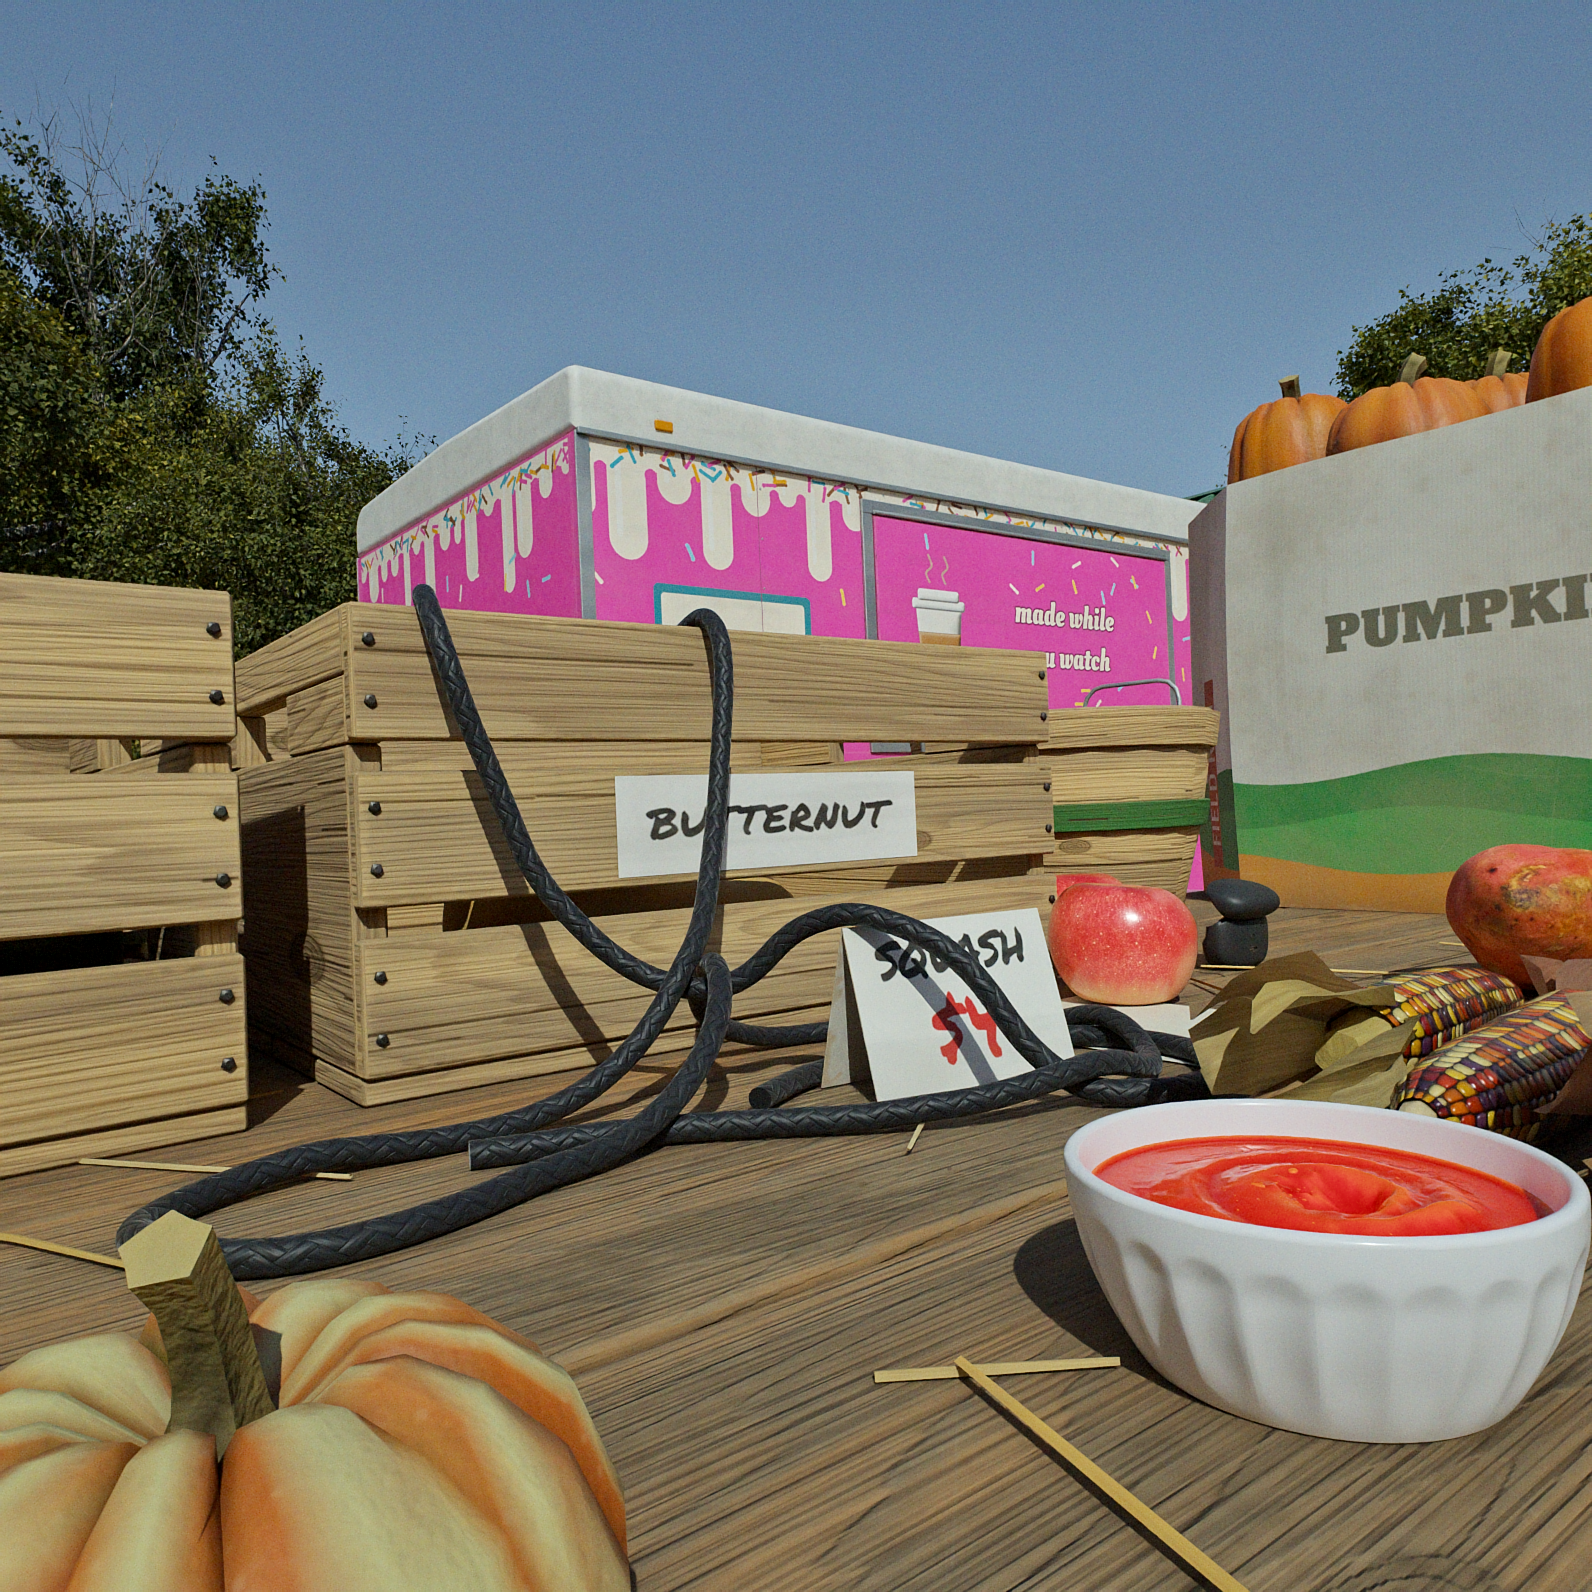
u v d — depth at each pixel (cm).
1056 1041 53.0
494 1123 44.2
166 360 1927.8
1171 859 95.0
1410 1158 28.1
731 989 47.7
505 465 358.9
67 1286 32.6
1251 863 125.8
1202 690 139.6
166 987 46.2
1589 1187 35.4
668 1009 48.8
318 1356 15.0
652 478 338.1
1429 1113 34.7
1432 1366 21.1
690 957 50.2
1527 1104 36.3
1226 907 79.2
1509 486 105.8
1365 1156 28.4
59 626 44.4
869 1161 40.3
